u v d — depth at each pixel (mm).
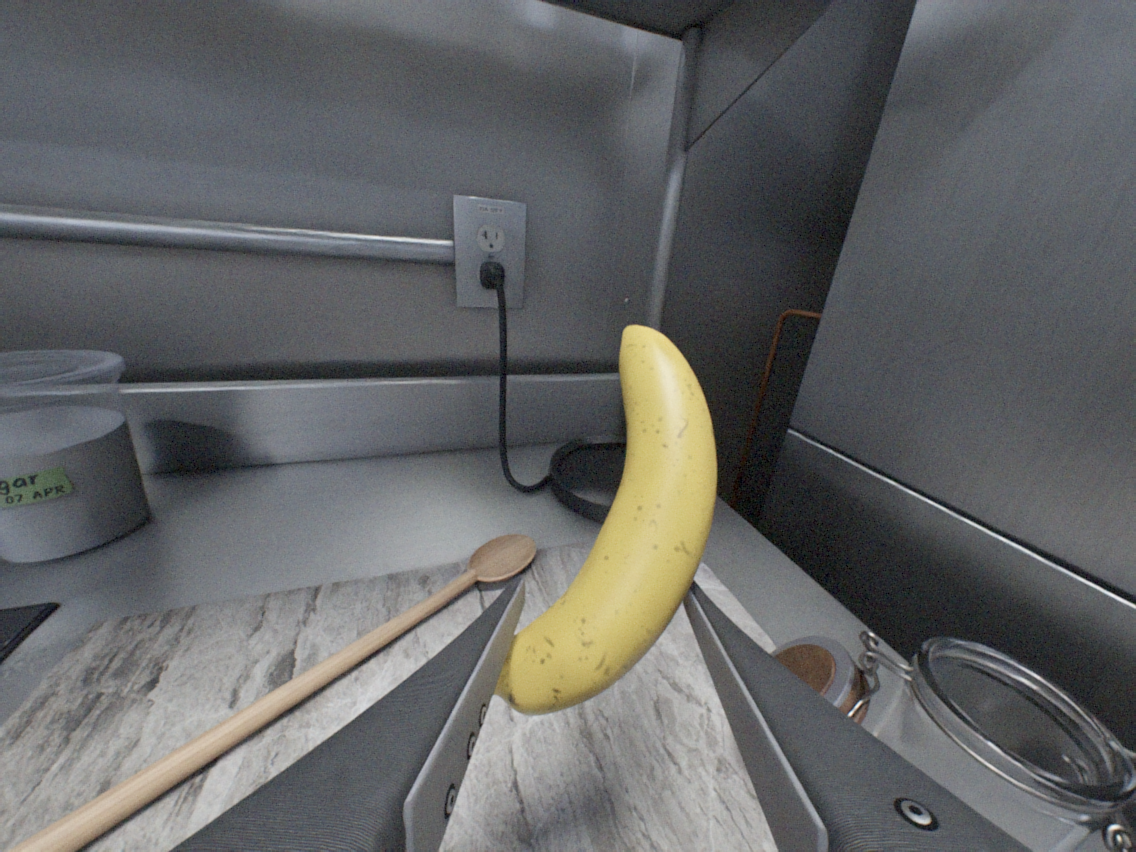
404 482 454
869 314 410
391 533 372
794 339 723
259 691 234
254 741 211
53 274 394
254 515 382
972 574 340
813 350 474
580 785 203
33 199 371
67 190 376
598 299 579
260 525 370
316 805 57
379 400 478
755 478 832
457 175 468
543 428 562
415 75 422
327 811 56
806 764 63
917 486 377
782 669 88
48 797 185
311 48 391
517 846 180
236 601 290
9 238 376
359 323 494
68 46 344
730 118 540
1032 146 294
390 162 444
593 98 481
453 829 184
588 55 463
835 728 70
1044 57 286
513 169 483
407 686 83
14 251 380
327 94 407
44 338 410
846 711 177
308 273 459
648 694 248
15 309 395
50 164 366
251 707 212
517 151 478
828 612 322
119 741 207
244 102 390
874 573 419
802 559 504
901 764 63
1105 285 265
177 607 284
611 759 215
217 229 397
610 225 544
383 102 423
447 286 510
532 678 119
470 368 559
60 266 394
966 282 334
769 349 713
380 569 330
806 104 566
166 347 444
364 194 447
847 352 435
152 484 417
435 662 92
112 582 300
